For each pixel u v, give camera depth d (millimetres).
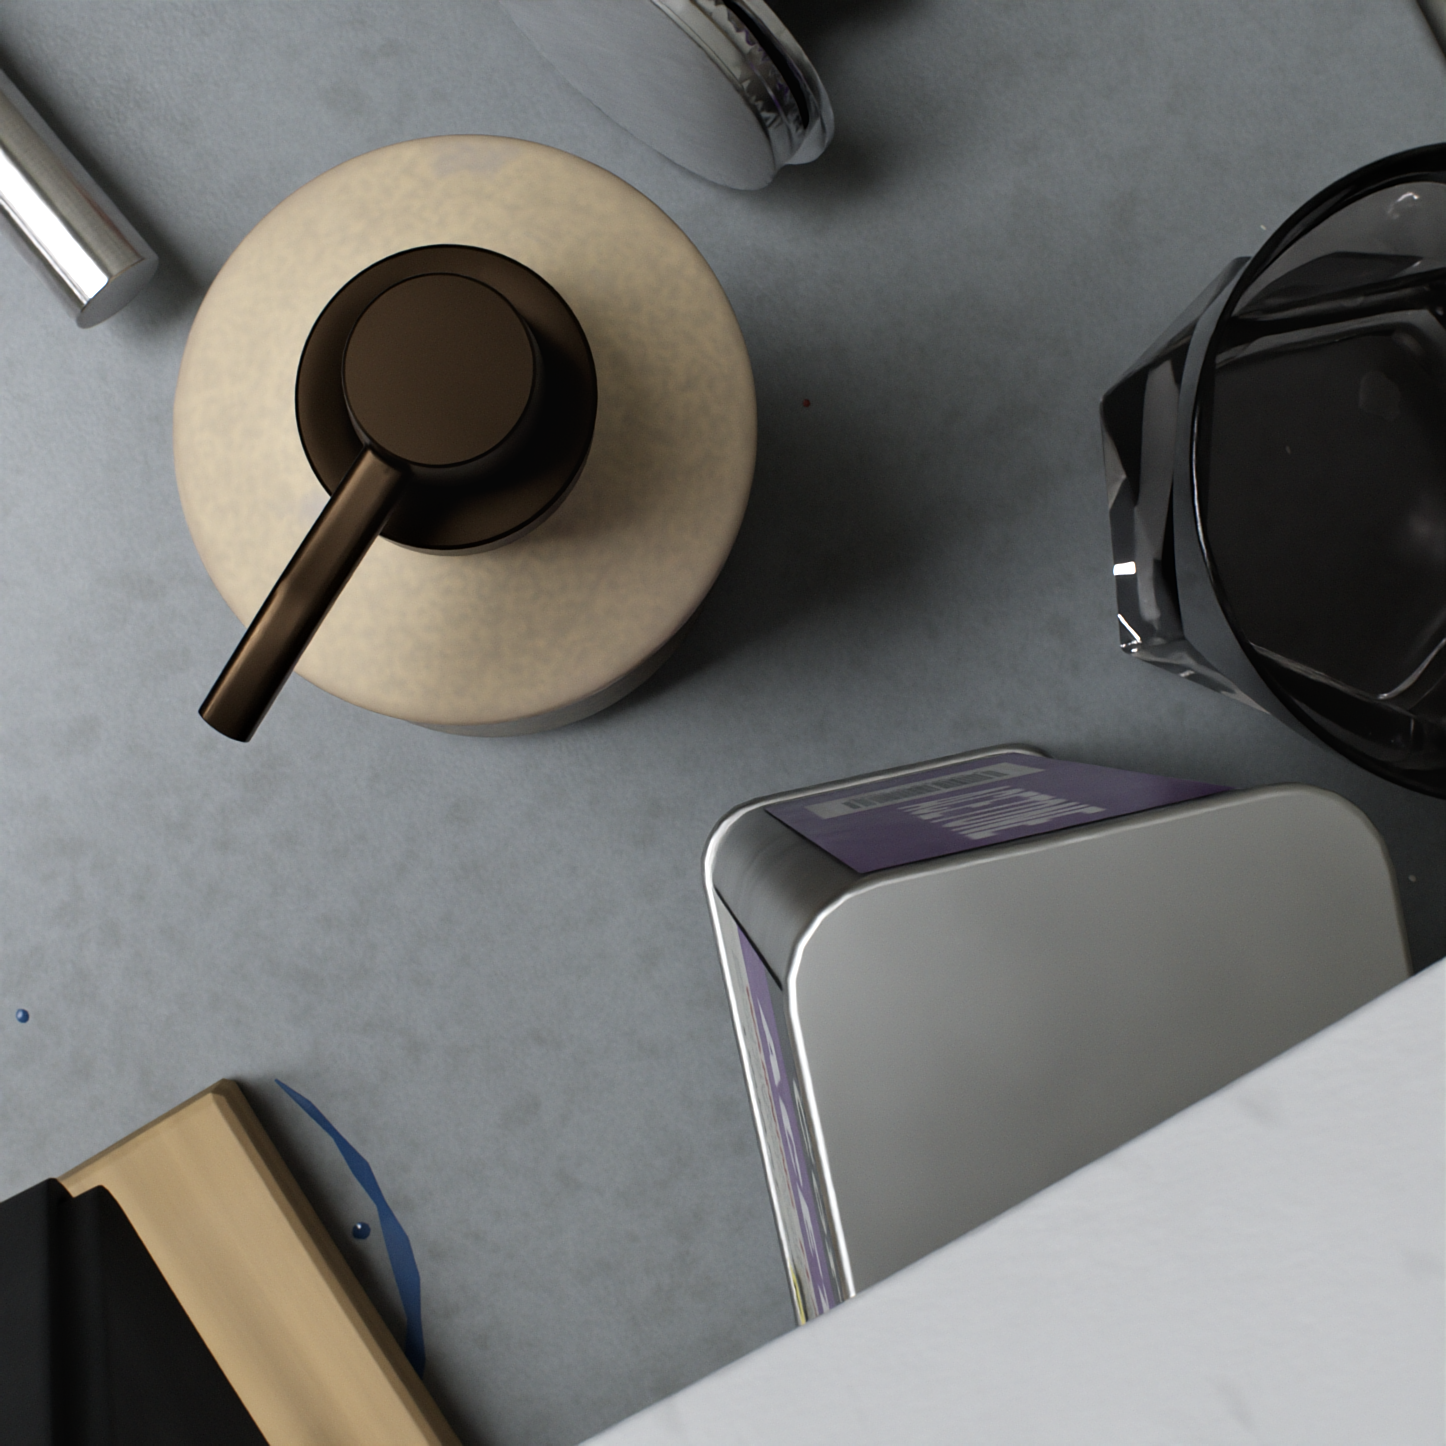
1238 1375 51
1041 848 254
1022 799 317
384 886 422
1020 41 428
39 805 419
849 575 426
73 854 419
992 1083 254
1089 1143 254
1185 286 429
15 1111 418
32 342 419
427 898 422
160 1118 411
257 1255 402
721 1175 425
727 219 425
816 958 253
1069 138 428
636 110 407
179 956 420
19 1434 97
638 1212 424
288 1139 421
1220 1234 56
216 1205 402
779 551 425
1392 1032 60
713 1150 424
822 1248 298
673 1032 424
